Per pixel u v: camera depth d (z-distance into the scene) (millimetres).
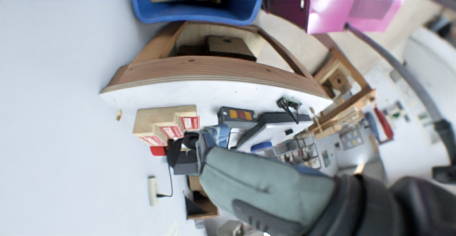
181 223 487
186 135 349
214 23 515
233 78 200
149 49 203
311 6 171
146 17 145
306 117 373
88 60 64
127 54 173
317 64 1092
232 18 232
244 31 590
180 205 603
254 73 235
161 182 413
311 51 902
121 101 149
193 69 193
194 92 198
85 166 68
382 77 759
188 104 228
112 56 121
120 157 174
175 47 663
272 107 309
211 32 565
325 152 3446
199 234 873
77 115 61
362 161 2201
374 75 922
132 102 165
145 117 188
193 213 728
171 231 314
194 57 215
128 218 127
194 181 1024
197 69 196
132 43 178
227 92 218
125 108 171
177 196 601
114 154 153
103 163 112
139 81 145
